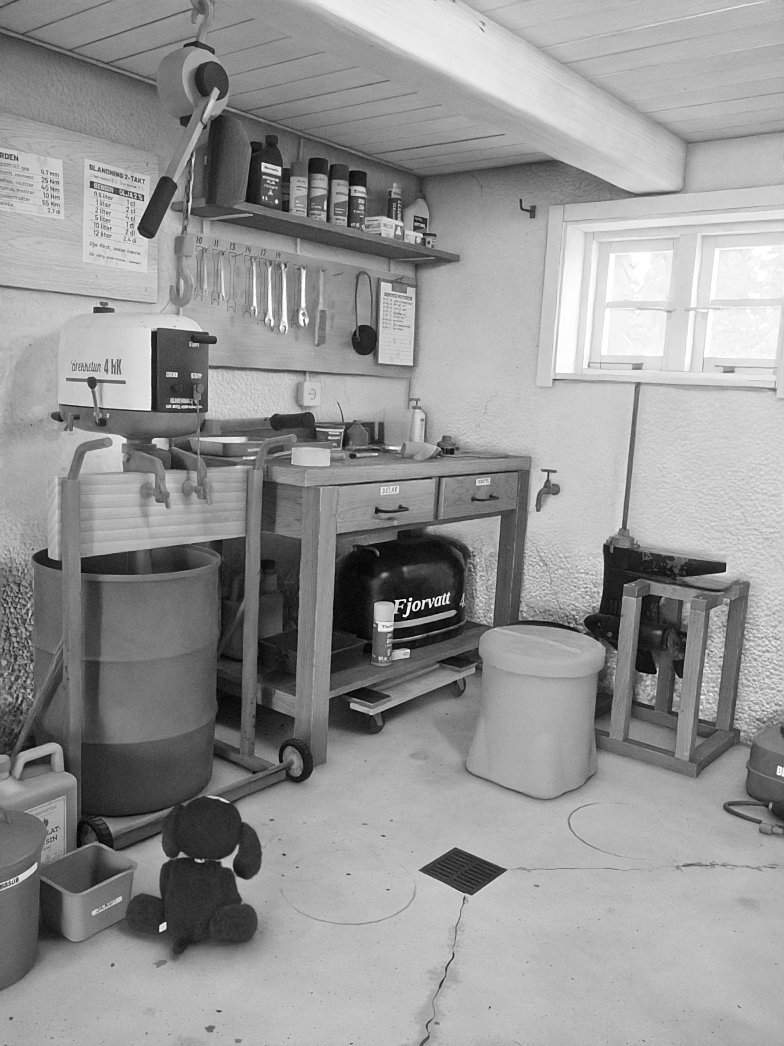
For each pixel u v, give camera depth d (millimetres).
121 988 1639
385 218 3132
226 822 1797
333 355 3278
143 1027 1545
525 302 3334
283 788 2470
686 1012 1655
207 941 1788
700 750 2778
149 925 1775
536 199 3271
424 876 2066
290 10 1656
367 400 3516
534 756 2483
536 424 3353
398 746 2797
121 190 2539
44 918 1807
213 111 1540
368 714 2878
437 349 3604
